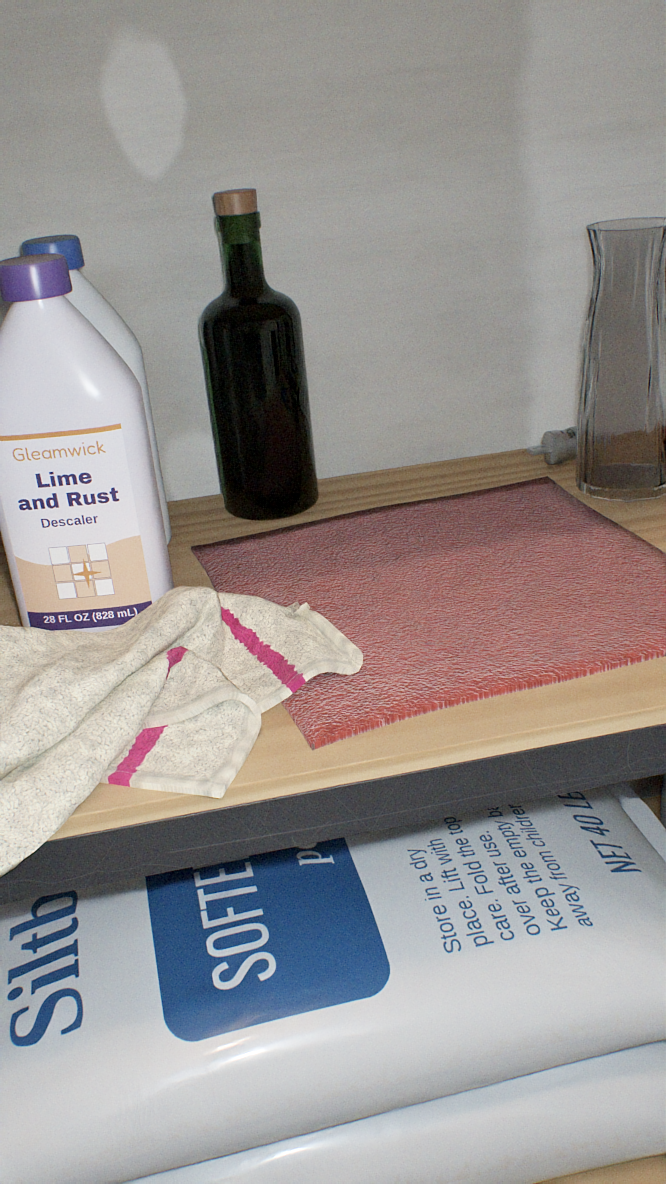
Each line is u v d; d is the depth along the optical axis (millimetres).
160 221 859
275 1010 685
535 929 727
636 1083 762
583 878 767
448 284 924
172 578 713
